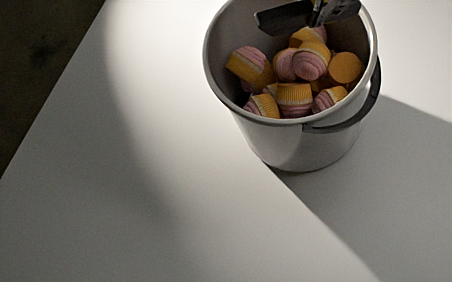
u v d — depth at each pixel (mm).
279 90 1449
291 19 1279
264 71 1516
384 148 1548
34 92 2729
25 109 2706
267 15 1274
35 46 2809
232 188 1560
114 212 1576
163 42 1724
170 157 1608
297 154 1463
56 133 1670
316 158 1490
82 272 1533
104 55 1733
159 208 1565
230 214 1539
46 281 1536
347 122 1359
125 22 1761
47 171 1636
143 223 1557
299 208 1523
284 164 1519
